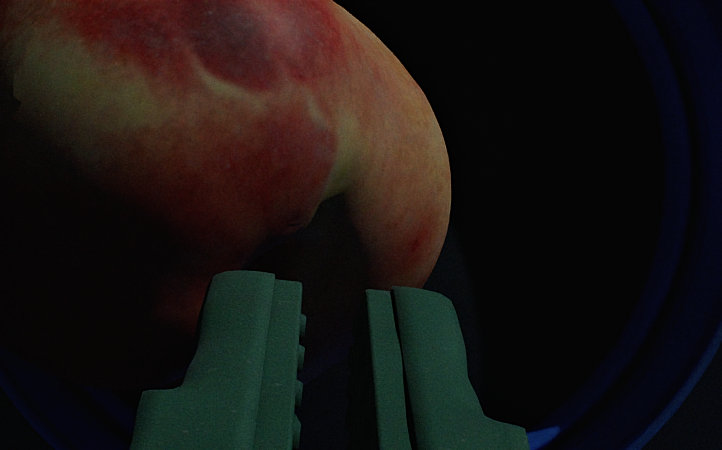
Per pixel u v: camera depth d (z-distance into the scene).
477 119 0.248
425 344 0.113
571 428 0.231
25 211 0.152
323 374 0.237
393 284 0.185
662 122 0.249
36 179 0.150
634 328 0.237
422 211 0.183
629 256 0.248
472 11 0.253
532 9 0.255
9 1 0.167
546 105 0.250
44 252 0.153
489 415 0.239
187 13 0.154
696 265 0.237
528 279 0.243
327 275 0.180
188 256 0.154
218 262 0.157
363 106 0.170
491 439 0.094
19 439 0.233
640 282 0.246
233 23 0.155
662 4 0.248
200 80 0.151
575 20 0.256
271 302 0.119
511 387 0.240
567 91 0.252
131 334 0.157
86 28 0.153
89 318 0.156
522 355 0.241
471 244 0.243
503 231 0.244
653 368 0.230
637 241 0.248
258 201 0.156
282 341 0.111
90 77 0.150
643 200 0.250
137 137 0.149
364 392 0.109
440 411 0.098
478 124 0.247
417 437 0.093
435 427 0.095
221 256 0.157
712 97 0.240
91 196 0.149
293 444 0.096
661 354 0.231
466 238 0.243
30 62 0.153
